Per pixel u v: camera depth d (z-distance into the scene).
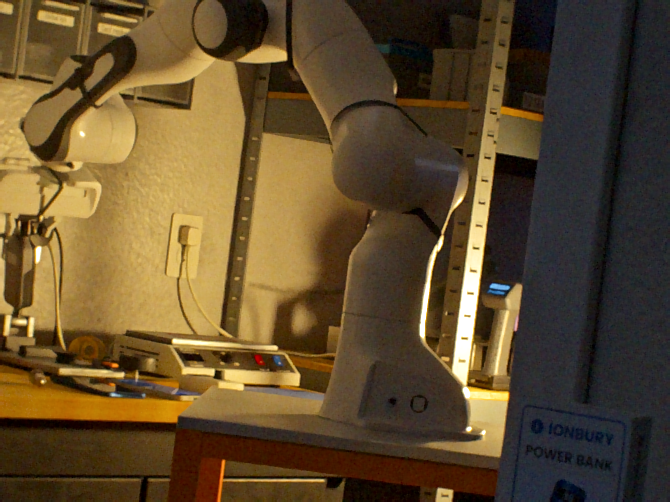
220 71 3.592
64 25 3.246
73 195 3.099
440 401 2.492
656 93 1.430
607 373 1.443
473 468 2.323
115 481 2.842
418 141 2.496
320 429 2.372
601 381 1.447
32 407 2.697
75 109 2.827
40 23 3.299
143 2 3.454
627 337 1.432
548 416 1.258
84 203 3.118
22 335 3.215
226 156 3.622
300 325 3.796
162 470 2.906
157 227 3.526
